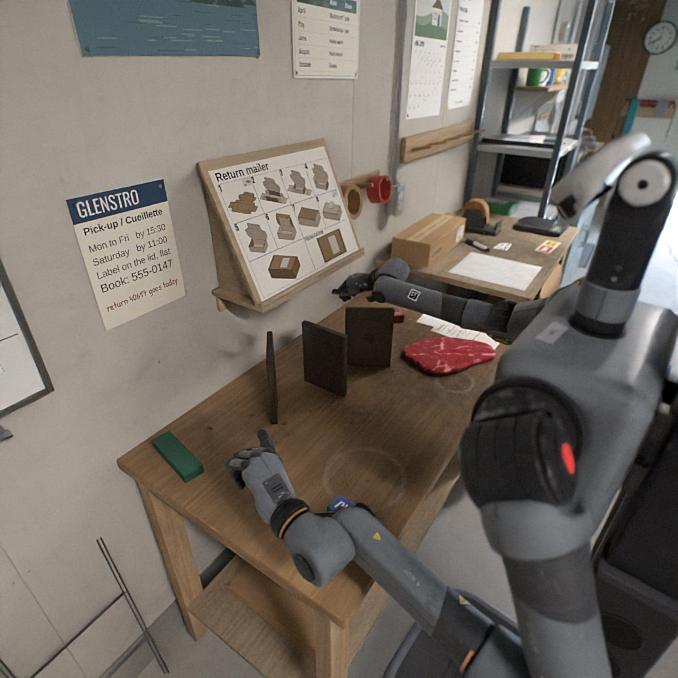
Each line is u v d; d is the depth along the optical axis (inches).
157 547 48.23
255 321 50.56
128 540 44.37
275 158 43.49
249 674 52.31
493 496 17.59
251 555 32.14
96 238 32.59
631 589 23.12
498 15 78.39
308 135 48.58
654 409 18.60
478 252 73.14
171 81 33.85
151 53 31.83
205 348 45.29
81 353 34.40
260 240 41.30
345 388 46.88
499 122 100.59
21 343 30.09
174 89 34.25
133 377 39.07
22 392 31.11
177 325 41.41
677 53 168.40
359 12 49.23
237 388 48.51
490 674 20.44
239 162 40.11
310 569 24.45
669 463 19.90
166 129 34.69
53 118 28.13
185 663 53.20
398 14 55.68
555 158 82.58
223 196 38.49
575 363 19.95
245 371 51.75
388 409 45.79
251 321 49.98
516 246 75.73
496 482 17.36
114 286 34.90
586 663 17.41
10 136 26.56
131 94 31.68
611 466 19.62
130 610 47.65
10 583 35.17
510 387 20.27
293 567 31.37
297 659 46.72
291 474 38.46
